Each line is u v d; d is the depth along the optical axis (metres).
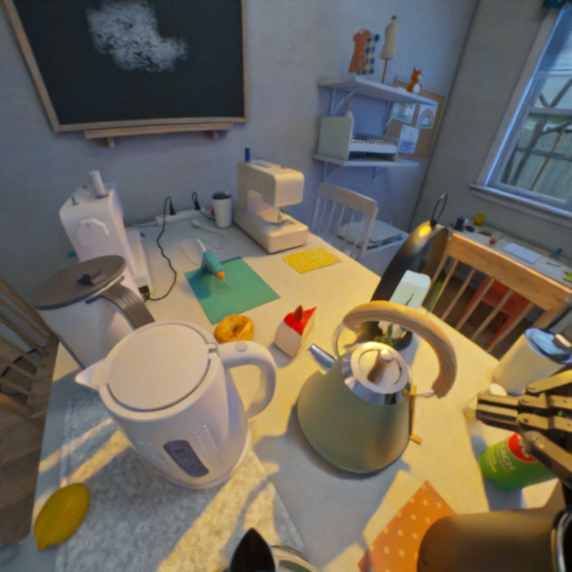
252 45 0.874
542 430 0.168
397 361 0.305
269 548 0.124
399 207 2.161
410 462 0.328
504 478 0.274
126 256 0.533
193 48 0.770
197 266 0.757
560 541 0.121
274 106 1.080
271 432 0.367
